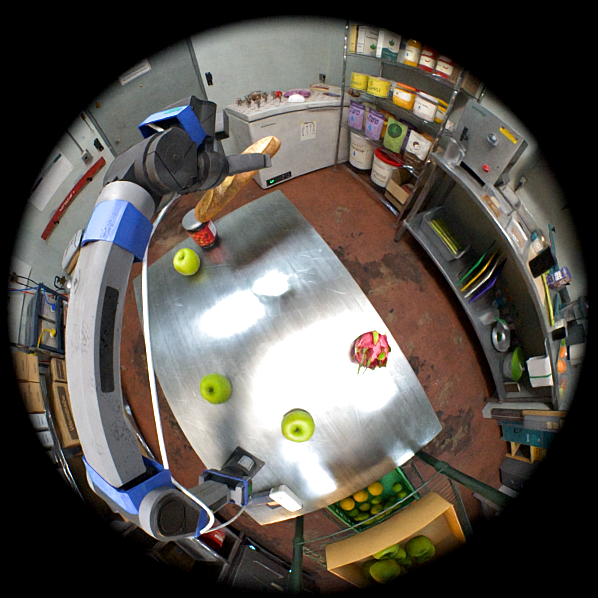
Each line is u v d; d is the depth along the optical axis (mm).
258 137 1140
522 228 546
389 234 1550
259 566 427
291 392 446
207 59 467
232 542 668
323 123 1227
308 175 1780
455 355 1243
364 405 429
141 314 512
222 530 713
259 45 488
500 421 934
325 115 1144
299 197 1685
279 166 1520
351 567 140
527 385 677
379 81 577
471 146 479
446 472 251
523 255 483
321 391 444
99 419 56
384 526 212
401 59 340
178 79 535
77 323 61
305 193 1699
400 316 1354
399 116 1008
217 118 175
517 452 653
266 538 807
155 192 104
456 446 1002
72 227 932
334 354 467
